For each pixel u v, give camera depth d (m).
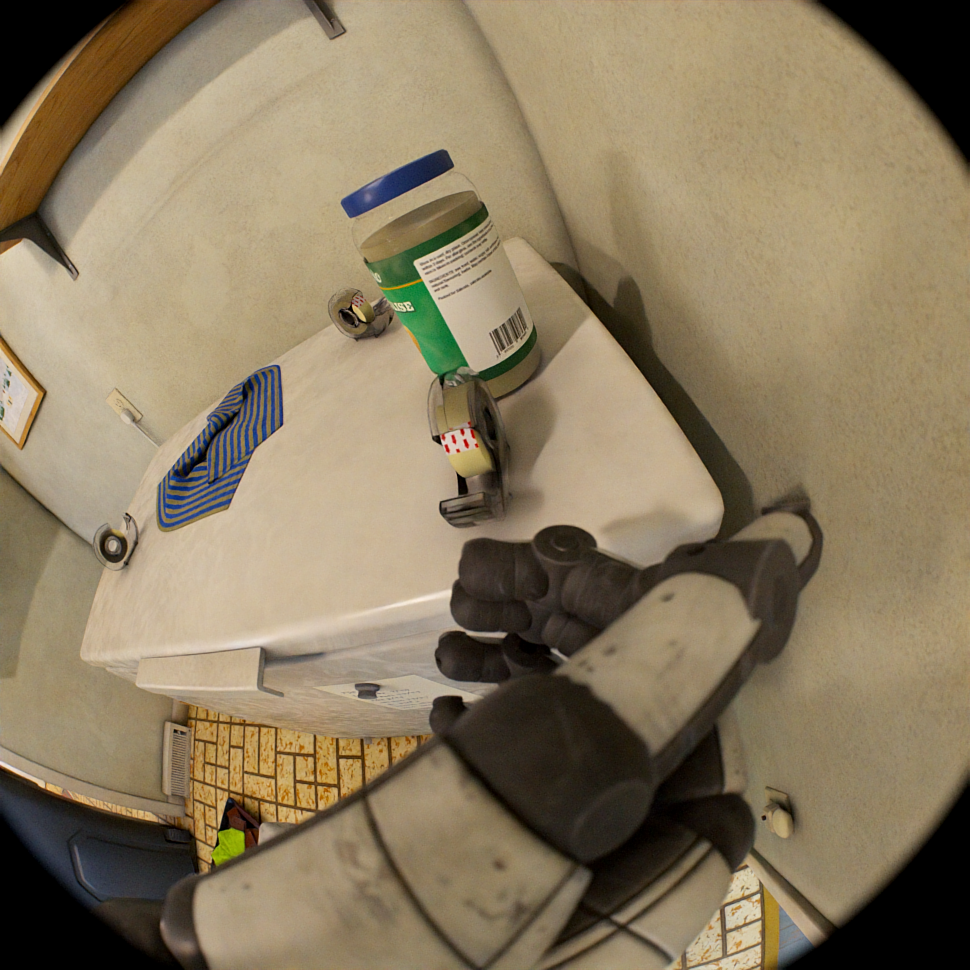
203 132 0.360
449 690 0.421
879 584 0.138
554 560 0.108
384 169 0.498
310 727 0.721
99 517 1.011
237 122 0.369
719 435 0.360
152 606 0.347
